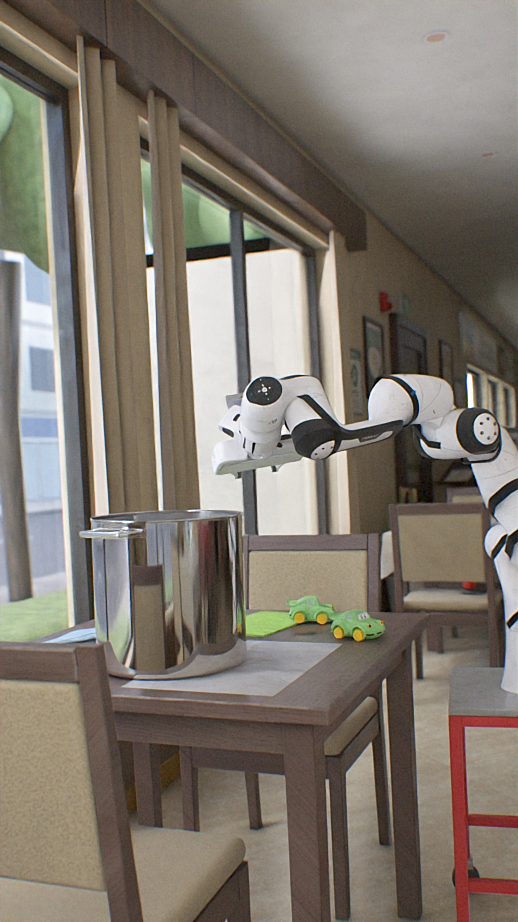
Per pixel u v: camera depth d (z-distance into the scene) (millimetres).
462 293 9655
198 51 3626
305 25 3477
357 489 5277
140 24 2942
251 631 2057
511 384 14634
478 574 3926
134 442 2848
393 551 4036
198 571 1649
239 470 1945
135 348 3062
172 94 3145
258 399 1722
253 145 3859
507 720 1909
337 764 2172
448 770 3173
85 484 2907
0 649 1211
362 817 2798
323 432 1724
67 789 1214
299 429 1742
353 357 5656
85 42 2701
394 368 6603
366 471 5867
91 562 2925
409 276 7355
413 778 2159
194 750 2322
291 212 4636
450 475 7822
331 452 1759
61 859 1241
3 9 2444
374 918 2188
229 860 1560
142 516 1911
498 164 5300
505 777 3080
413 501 5939
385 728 3689
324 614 2134
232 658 1703
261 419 1746
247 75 3906
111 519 1858
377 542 2588
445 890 2311
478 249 7548
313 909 1487
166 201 3144
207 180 3884
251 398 1728
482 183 5667
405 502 6644
